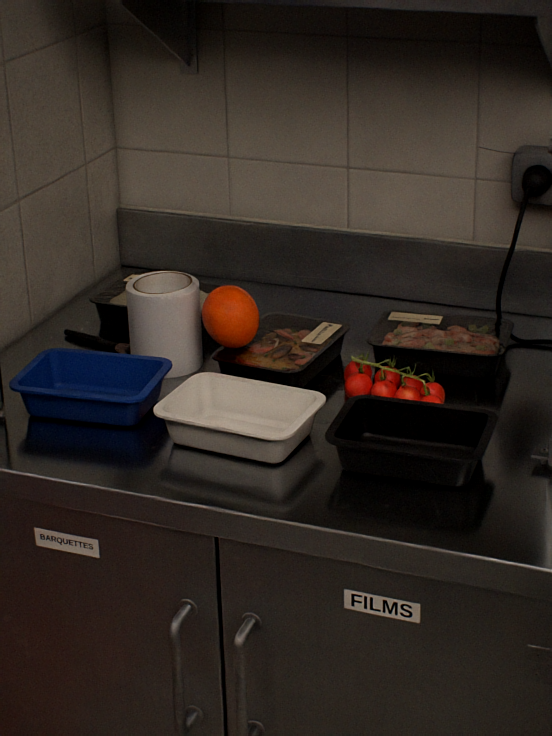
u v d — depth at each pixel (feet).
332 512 5.156
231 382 5.862
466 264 6.869
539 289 6.778
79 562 5.650
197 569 5.432
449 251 6.875
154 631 5.647
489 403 5.961
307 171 7.045
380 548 4.995
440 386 5.882
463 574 4.906
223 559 5.363
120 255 7.613
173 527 5.316
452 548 4.908
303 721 5.540
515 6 5.548
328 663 5.373
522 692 5.086
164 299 6.122
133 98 7.251
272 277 7.309
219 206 7.315
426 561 4.943
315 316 6.905
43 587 5.782
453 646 5.119
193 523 5.271
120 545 5.531
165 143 7.286
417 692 5.267
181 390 5.772
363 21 6.624
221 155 7.191
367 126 6.828
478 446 5.255
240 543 5.300
